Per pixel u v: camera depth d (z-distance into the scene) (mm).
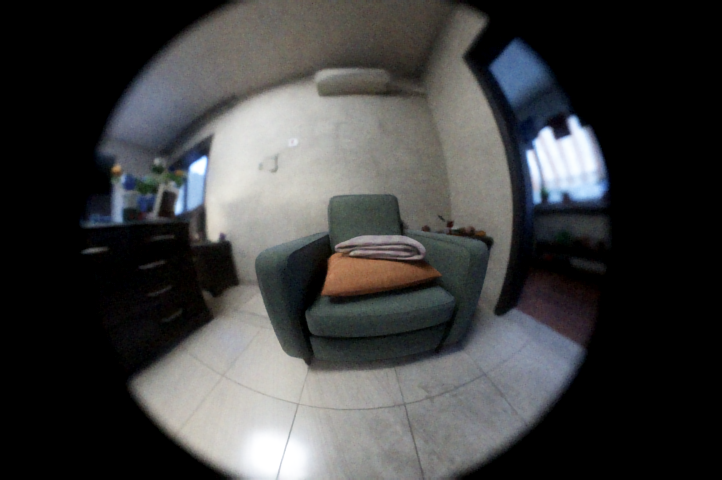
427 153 1002
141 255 202
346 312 320
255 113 973
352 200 829
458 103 544
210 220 1168
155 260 276
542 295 365
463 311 303
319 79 744
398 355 351
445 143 908
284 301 311
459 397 174
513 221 416
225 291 1014
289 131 1015
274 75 763
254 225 1153
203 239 1208
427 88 781
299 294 345
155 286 254
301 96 941
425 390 252
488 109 343
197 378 179
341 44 502
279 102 953
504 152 376
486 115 380
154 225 273
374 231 796
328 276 396
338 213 824
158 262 292
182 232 460
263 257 309
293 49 490
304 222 1133
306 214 1123
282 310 314
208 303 741
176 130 774
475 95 368
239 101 929
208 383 187
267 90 914
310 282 444
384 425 160
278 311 315
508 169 383
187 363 212
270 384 294
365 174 1062
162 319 241
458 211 956
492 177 524
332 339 347
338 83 792
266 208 1127
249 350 443
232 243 1190
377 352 350
